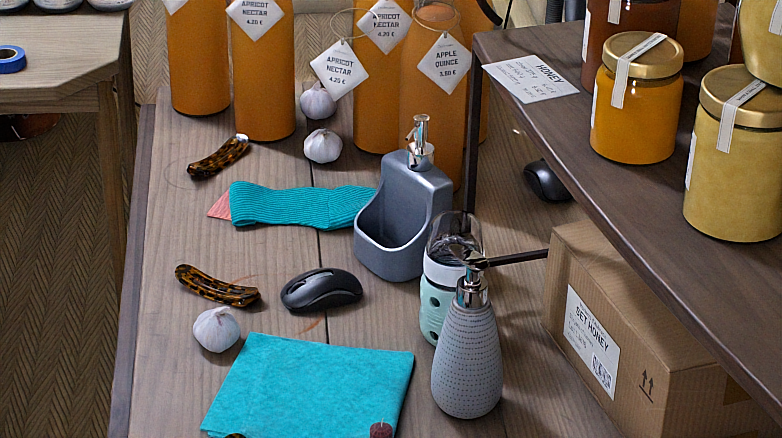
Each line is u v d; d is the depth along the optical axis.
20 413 2.650
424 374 1.561
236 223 1.795
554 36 1.468
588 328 1.513
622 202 1.201
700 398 1.390
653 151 1.243
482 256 1.426
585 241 1.544
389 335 1.618
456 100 1.793
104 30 2.360
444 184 1.667
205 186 1.879
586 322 1.516
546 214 1.838
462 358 1.451
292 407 1.495
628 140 1.236
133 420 1.488
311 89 2.022
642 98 1.213
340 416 1.485
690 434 1.412
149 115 2.093
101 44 2.317
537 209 1.848
